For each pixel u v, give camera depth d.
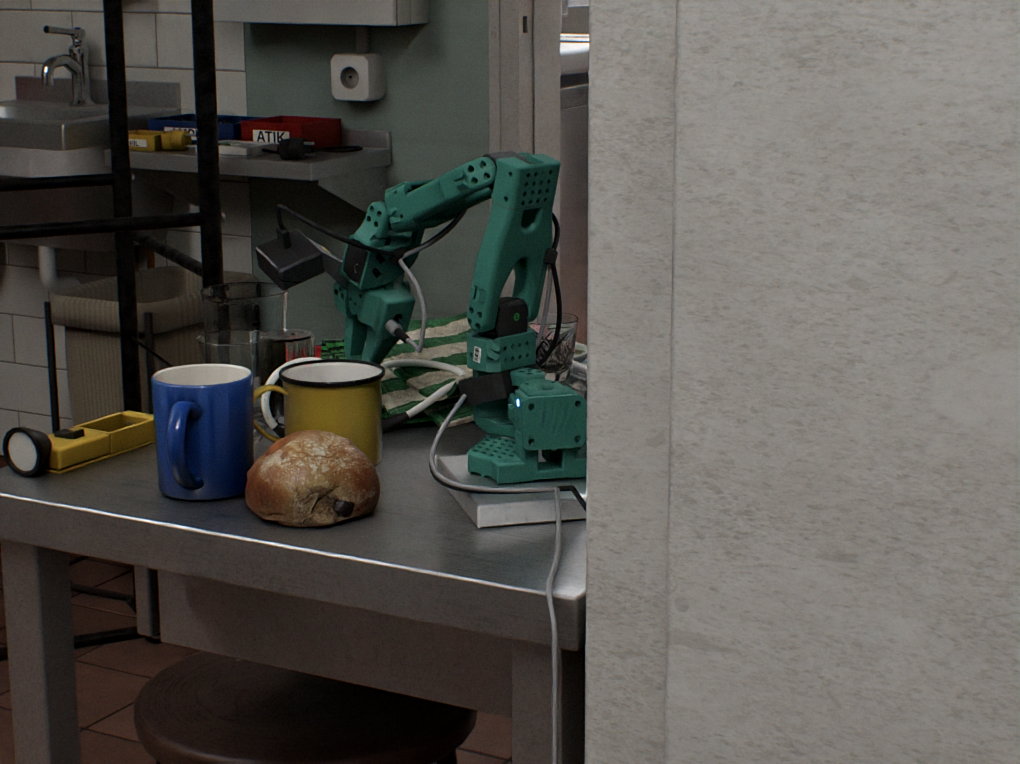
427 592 1.345
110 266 3.740
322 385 1.552
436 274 3.382
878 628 1.069
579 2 7.260
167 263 3.670
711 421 1.093
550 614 1.274
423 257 3.387
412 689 1.627
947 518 1.036
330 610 1.652
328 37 3.390
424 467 1.597
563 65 3.588
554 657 1.273
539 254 1.525
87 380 3.380
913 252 1.015
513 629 1.316
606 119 1.169
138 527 1.465
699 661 1.129
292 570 1.400
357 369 1.630
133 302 3.080
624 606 1.234
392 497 1.513
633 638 1.235
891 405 1.038
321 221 3.478
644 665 1.235
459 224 3.337
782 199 1.044
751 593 1.103
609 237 1.184
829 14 1.010
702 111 1.057
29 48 3.727
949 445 1.027
